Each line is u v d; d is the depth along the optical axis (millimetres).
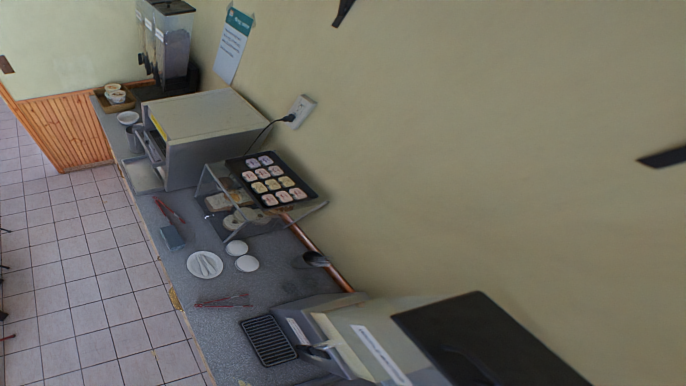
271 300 866
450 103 449
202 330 820
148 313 1663
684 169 288
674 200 299
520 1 346
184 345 1544
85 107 1783
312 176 816
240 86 996
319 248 911
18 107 1637
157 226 1062
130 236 2012
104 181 2376
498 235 454
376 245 691
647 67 286
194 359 1498
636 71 292
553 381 346
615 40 297
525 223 418
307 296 868
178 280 921
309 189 762
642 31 282
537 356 363
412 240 597
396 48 492
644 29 280
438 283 578
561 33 327
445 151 480
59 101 1683
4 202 2277
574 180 358
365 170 642
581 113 334
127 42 1425
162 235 1000
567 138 351
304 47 675
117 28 1342
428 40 446
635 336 359
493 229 457
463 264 519
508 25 362
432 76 458
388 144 569
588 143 338
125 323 1634
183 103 951
